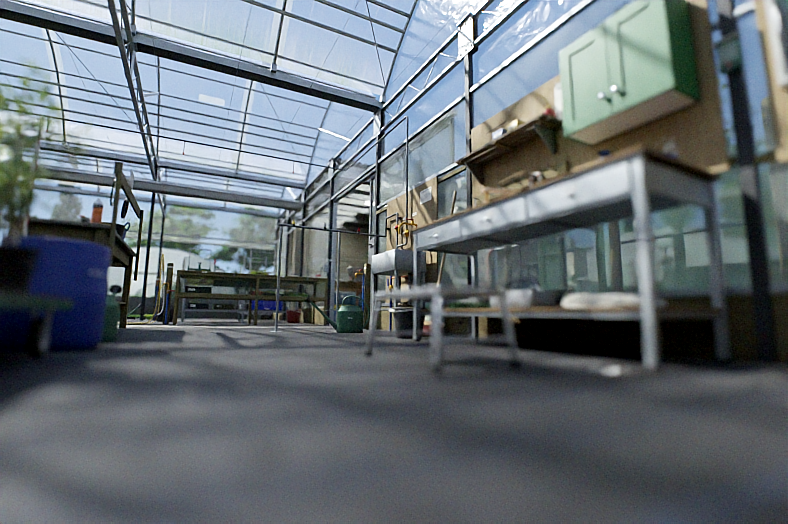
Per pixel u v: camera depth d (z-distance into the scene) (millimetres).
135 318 8274
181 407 791
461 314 2570
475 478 469
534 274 11362
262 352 1933
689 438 622
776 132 1614
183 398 874
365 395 950
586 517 376
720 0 1845
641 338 2104
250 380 1126
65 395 867
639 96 1924
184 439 595
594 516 377
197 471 475
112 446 552
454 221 2600
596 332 2345
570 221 2107
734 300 1742
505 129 2904
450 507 396
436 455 544
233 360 1588
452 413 777
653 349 1427
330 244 7070
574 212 1822
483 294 1487
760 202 1685
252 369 1351
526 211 2048
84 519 353
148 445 562
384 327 4876
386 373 1316
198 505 389
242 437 613
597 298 1917
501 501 410
